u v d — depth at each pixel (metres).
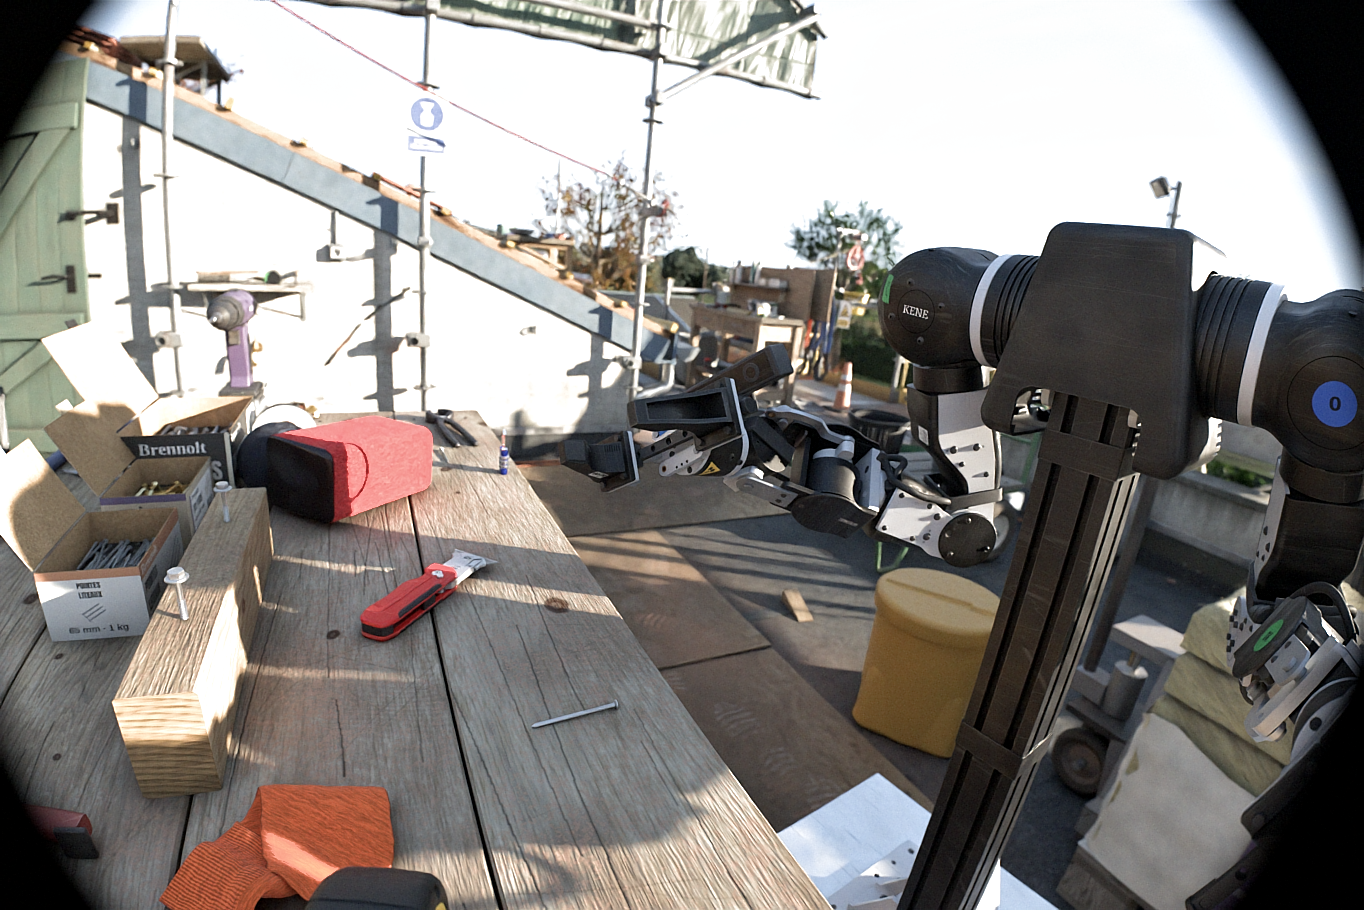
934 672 1.590
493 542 0.763
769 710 1.776
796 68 3.751
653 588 2.396
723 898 0.343
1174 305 0.372
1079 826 1.312
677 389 6.434
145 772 0.346
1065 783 1.533
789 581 2.570
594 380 3.864
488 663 0.537
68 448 0.595
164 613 0.416
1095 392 0.420
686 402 0.469
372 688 0.489
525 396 3.713
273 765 0.399
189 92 2.604
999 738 0.531
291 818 0.346
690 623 2.184
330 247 3.014
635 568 2.540
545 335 3.654
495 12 3.013
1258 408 0.353
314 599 0.603
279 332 3.070
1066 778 1.532
